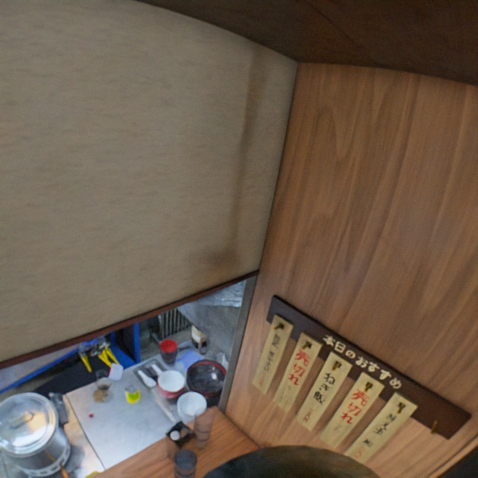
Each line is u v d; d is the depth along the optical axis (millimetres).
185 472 829
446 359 452
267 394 873
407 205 477
